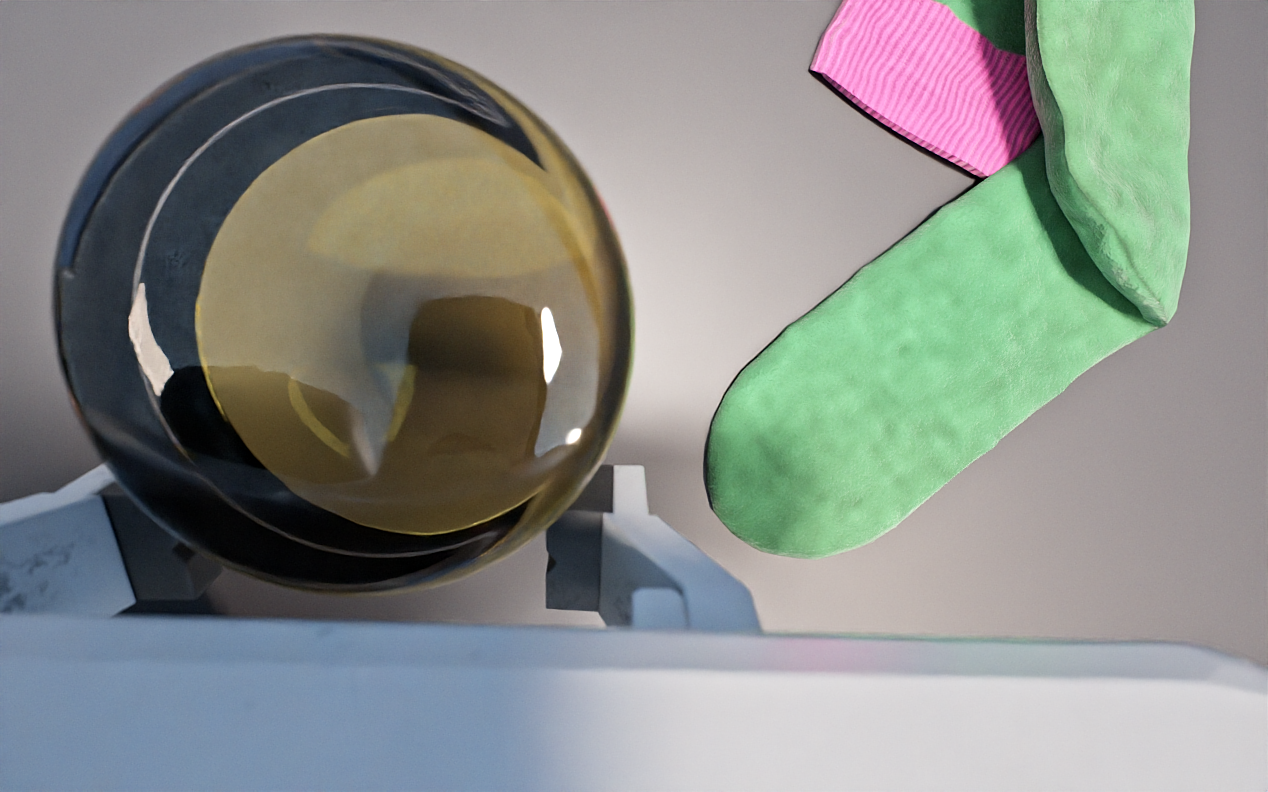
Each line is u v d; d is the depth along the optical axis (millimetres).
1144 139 158
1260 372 192
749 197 174
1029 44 149
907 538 189
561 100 167
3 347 162
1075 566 194
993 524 191
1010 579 193
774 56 170
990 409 179
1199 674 50
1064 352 179
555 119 167
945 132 169
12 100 156
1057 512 192
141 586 86
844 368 175
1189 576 198
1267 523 198
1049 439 189
